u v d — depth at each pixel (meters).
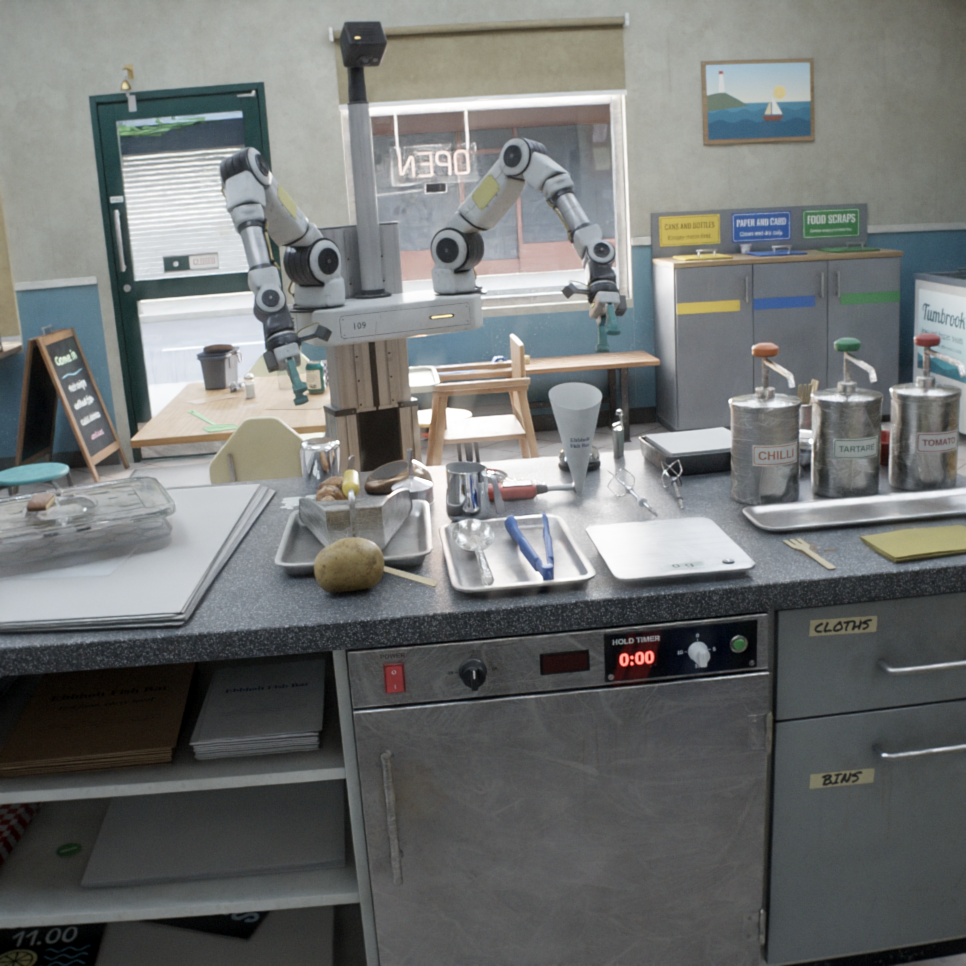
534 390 6.604
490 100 6.140
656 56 6.179
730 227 6.438
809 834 1.621
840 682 1.561
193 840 1.755
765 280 6.044
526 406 3.947
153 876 1.661
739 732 1.548
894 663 1.561
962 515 1.730
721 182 6.385
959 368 1.755
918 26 6.241
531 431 3.961
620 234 6.488
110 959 1.732
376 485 2.068
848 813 1.617
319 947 1.744
